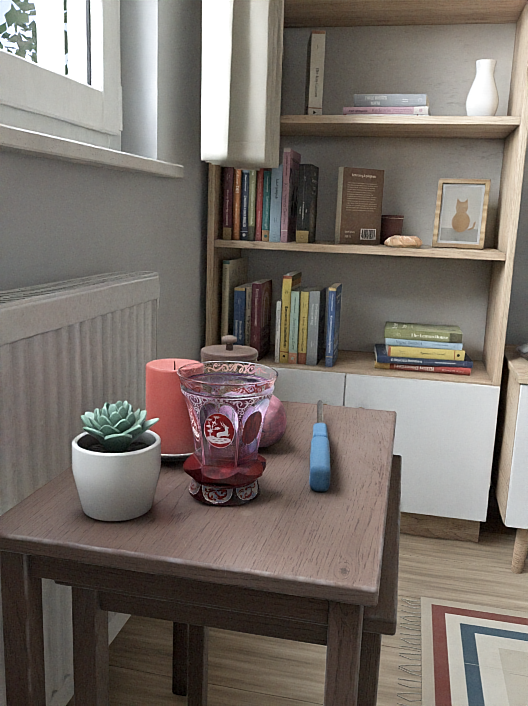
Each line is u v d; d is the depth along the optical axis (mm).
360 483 744
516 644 1337
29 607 627
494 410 1643
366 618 593
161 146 1435
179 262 1601
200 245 1748
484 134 1727
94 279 1045
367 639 609
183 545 591
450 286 1906
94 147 1038
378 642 608
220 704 1151
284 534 618
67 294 887
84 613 666
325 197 1934
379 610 600
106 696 703
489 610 1451
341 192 1712
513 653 1309
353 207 1736
